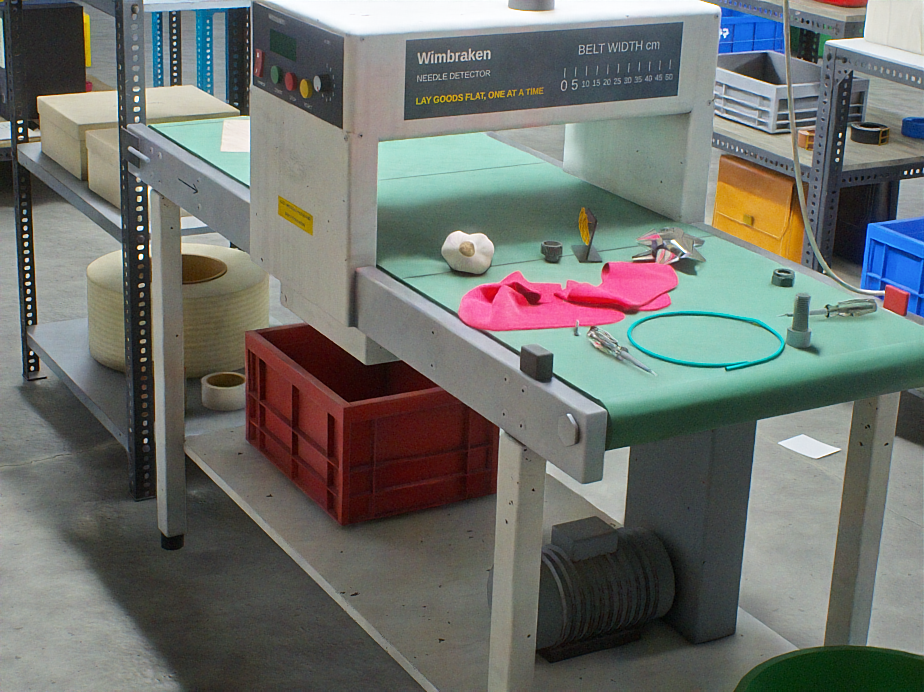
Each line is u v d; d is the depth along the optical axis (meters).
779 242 4.399
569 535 2.554
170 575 3.240
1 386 4.067
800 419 4.067
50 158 3.843
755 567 3.361
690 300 2.374
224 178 2.872
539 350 2.083
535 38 2.481
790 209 4.352
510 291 2.285
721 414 2.088
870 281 4.053
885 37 3.818
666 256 2.501
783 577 3.327
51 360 3.917
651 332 2.248
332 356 3.281
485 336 2.215
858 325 2.304
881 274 4.000
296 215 2.571
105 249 5.070
